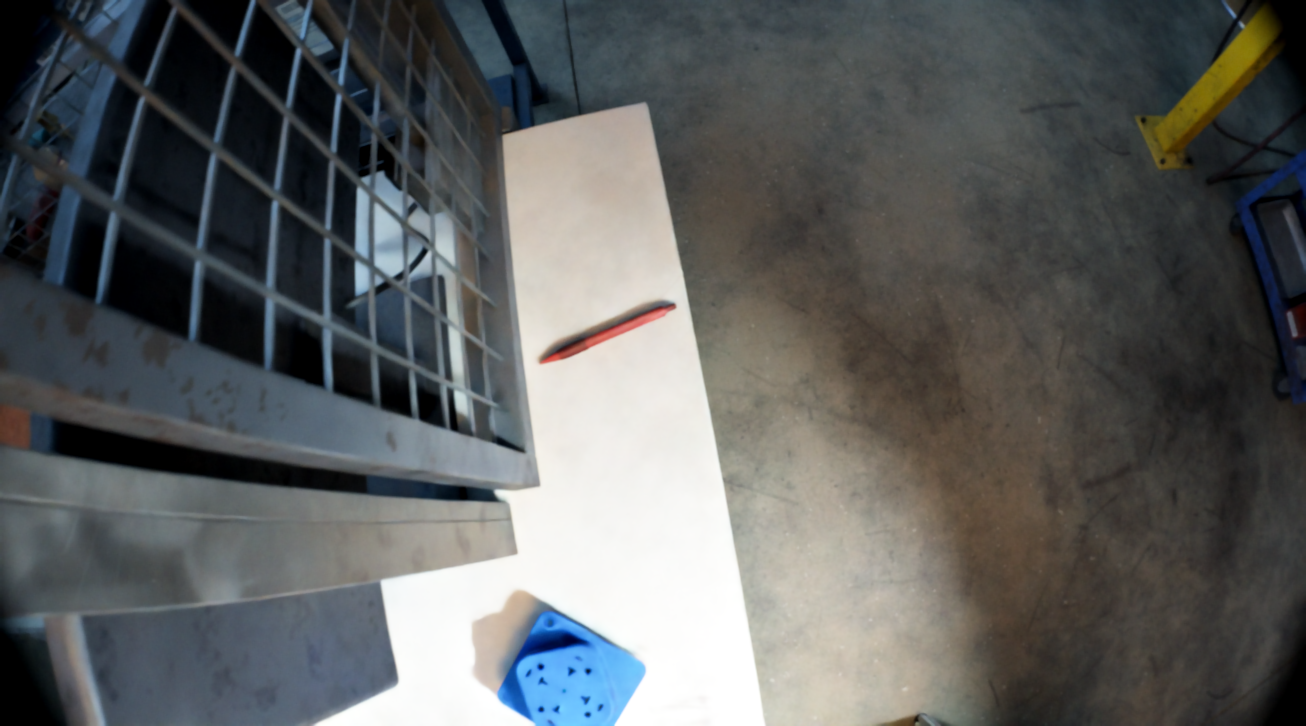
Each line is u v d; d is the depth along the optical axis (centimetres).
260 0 23.3
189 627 24.5
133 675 19.2
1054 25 178.8
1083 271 159.2
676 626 55.2
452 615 57.2
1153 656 132.0
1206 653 128.3
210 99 32.2
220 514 20.6
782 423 159.3
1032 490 148.5
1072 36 177.2
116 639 19.0
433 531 41.0
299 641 33.9
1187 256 156.2
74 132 100.8
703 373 163.9
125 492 15.5
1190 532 138.5
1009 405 154.0
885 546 150.1
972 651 141.2
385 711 55.4
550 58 190.6
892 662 143.2
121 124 23.6
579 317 62.3
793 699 143.8
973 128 172.0
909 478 153.0
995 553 146.2
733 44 185.3
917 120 174.0
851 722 140.7
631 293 62.3
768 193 172.8
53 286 10.9
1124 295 156.3
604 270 63.1
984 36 179.3
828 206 170.4
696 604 55.5
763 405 160.7
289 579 24.1
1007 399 154.4
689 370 60.1
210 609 26.6
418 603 57.7
